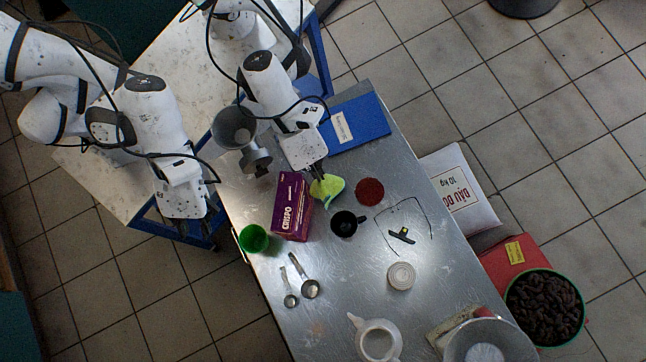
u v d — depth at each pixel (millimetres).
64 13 2737
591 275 2042
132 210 1477
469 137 2259
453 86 2332
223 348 2160
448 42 2393
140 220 1517
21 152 2545
